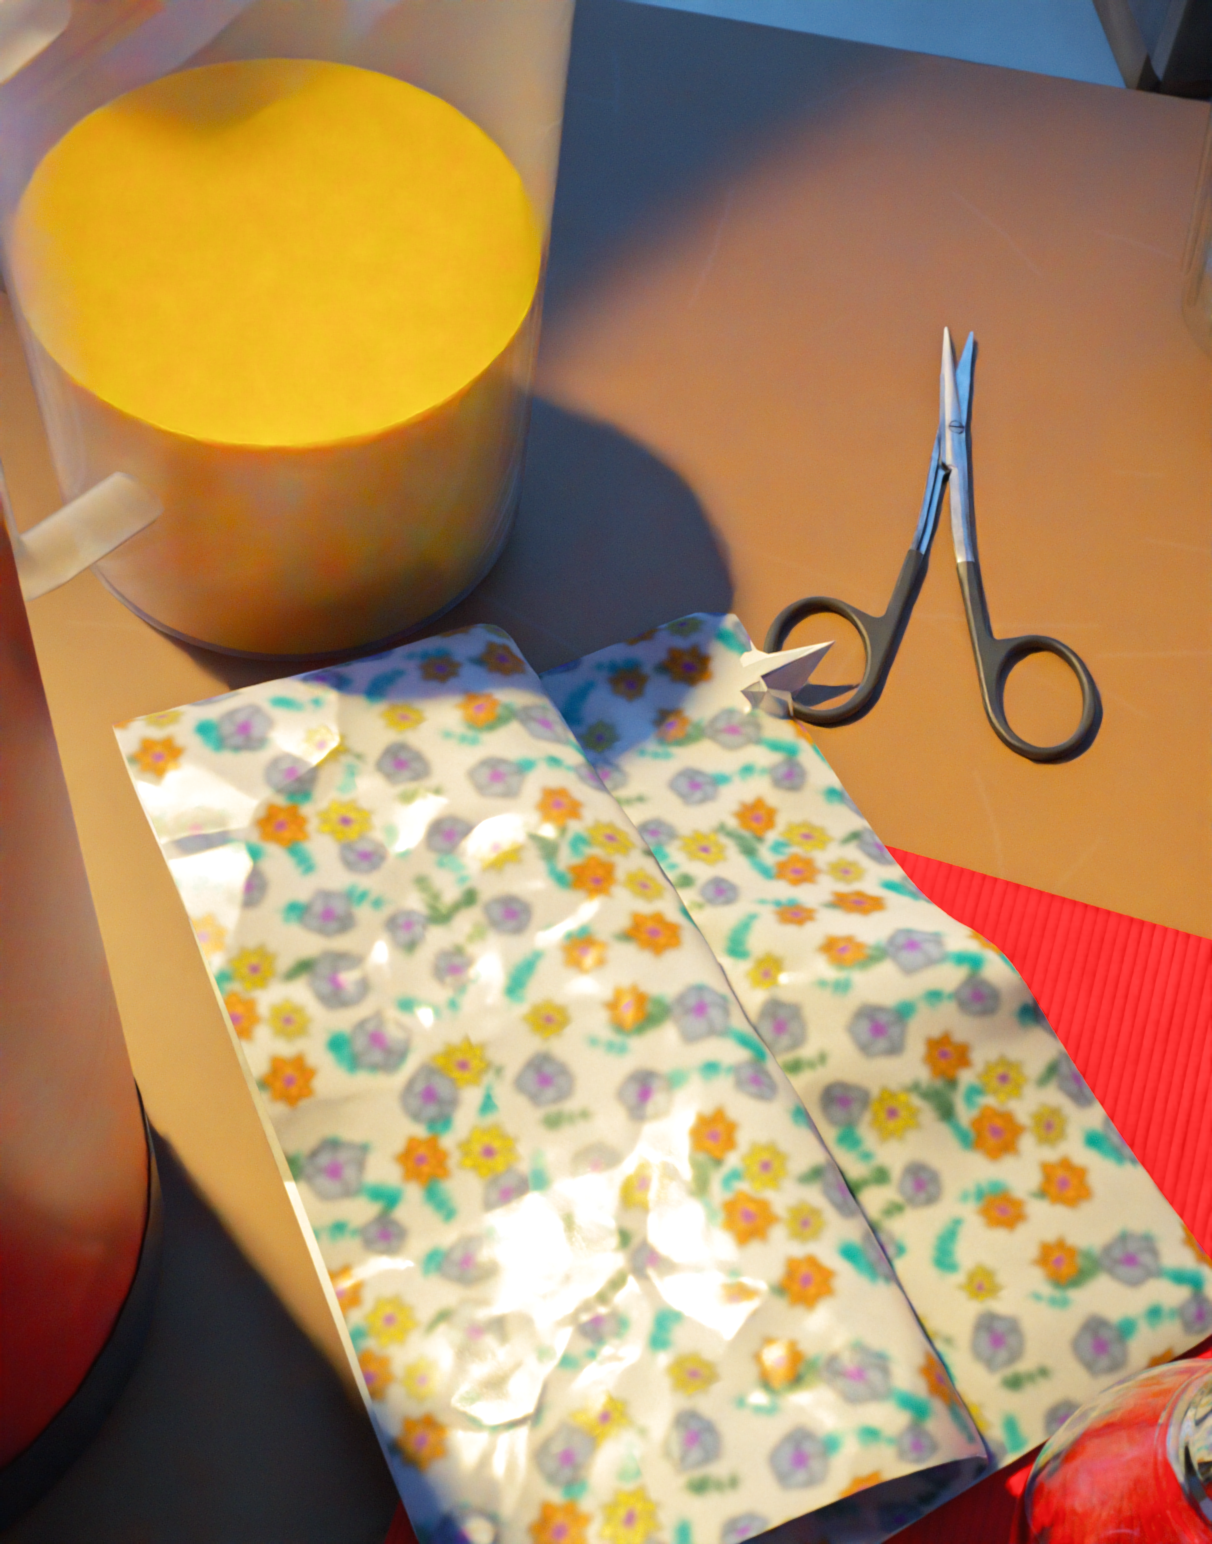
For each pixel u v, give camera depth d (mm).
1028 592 543
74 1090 352
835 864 495
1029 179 609
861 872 494
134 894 490
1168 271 596
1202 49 1831
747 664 523
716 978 458
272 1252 453
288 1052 453
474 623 529
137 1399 437
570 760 484
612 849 472
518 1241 440
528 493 548
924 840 508
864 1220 443
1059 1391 443
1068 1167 463
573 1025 455
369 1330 435
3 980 307
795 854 497
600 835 473
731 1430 418
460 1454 423
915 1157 463
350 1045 455
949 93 623
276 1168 462
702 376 569
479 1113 451
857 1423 417
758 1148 443
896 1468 413
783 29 631
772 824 502
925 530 548
